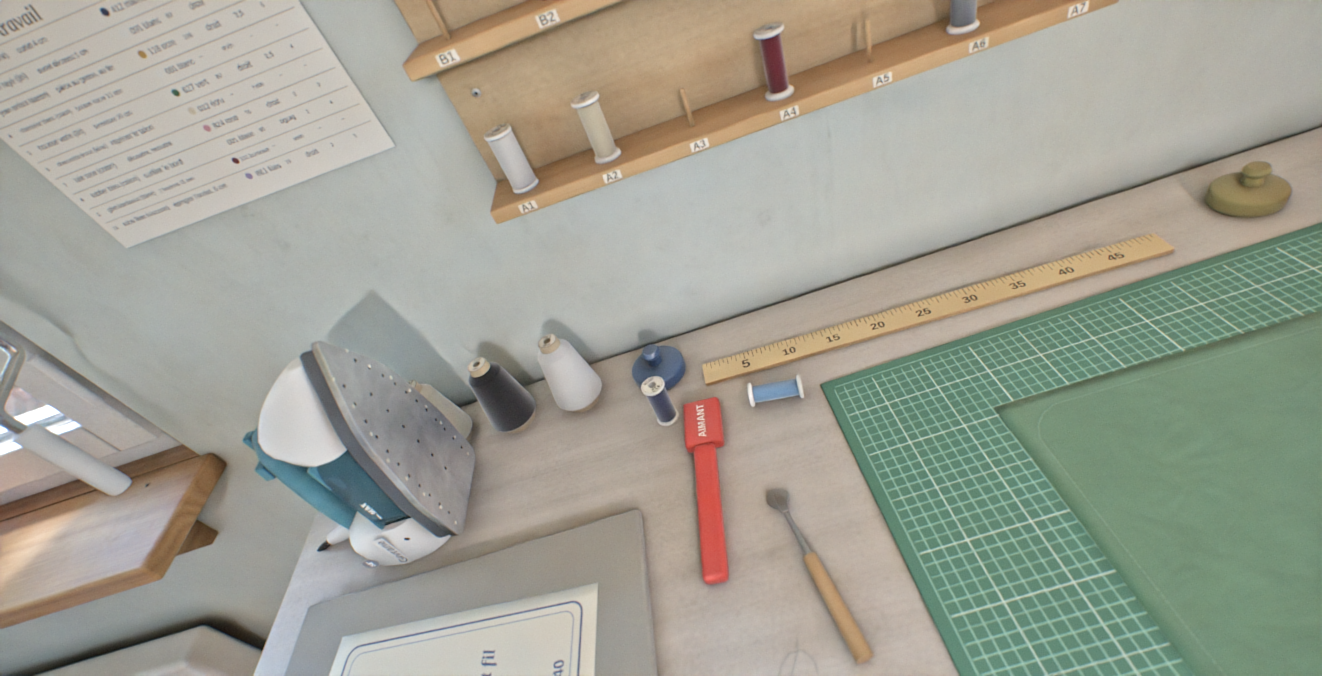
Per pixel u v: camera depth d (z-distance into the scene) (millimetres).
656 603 489
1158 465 442
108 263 578
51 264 571
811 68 530
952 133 607
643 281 678
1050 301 590
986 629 401
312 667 531
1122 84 596
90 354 644
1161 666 360
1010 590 414
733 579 483
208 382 691
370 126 524
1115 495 436
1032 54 564
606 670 450
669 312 714
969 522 456
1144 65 586
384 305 653
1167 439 454
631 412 656
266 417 485
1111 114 617
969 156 628
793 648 432
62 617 969
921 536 459
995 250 665
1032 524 441
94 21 448
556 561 533
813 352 631
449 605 534
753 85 536
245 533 888
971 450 498
